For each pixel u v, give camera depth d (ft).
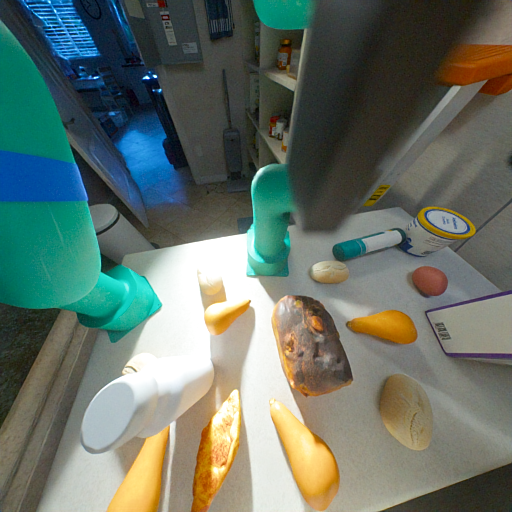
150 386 0.481
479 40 1.301
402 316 1.004
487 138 1.351
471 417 0.874
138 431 0.434
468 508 0.847
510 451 0.800
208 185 7.337
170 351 1.112
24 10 12.121
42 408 1.079
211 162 6.754
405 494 0.739
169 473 0.798
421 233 1.329
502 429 0.844
